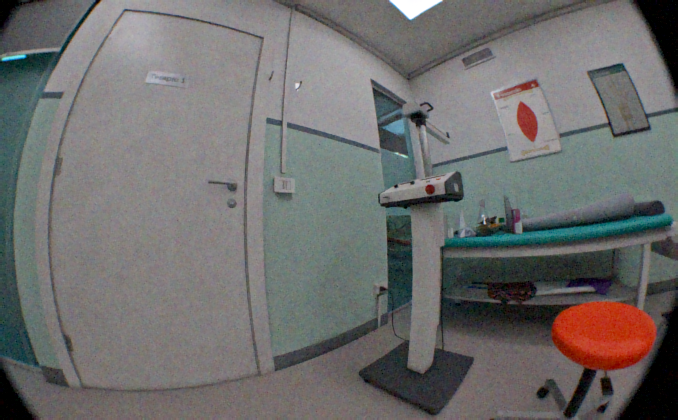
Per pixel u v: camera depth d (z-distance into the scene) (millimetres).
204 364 700
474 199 1703
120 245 593
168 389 552
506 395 418
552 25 777
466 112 1753
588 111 729
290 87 1220
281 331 975
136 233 647
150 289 643
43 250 322
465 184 1786
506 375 536
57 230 394
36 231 306
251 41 1077
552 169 1082
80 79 447
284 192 1082
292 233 1108
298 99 1246
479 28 1334
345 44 1655
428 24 1465
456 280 1602
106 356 416
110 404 281
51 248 359
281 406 620
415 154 2174
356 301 1315
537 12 821
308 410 604
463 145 1802
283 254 1059
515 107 1320
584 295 514
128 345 507
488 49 1430
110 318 490
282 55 1211
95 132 540
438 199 748
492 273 1479
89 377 307
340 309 1227
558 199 1036
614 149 561
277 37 1203
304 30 1368
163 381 549
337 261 1264
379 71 1921
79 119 478
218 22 927
